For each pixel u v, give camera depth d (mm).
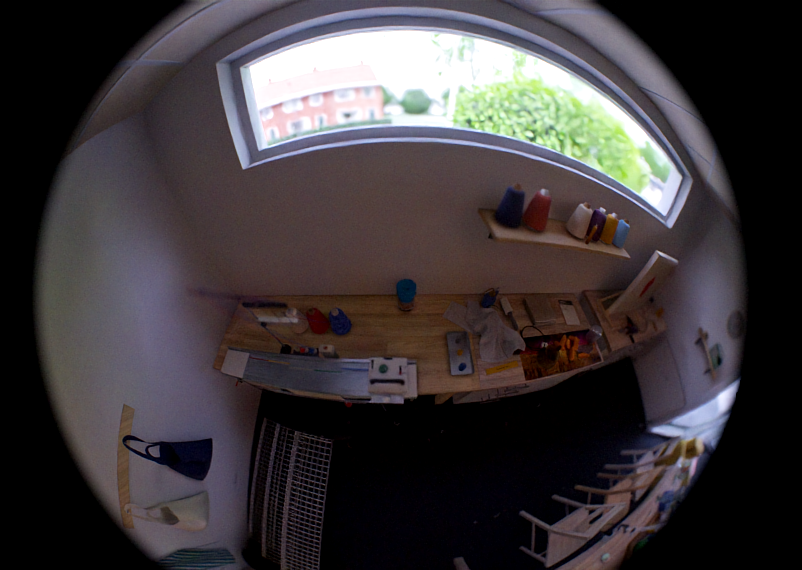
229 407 1049
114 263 305
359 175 690
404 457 1225
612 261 888
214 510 463
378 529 823
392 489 1057
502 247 932
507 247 928
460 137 615
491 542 618
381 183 717
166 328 645
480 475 1062
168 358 630
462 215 813
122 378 297
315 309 1015
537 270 1038
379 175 690
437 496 994
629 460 586
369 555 644
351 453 1251
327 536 748
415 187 726
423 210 807
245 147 582
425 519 869
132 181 304
